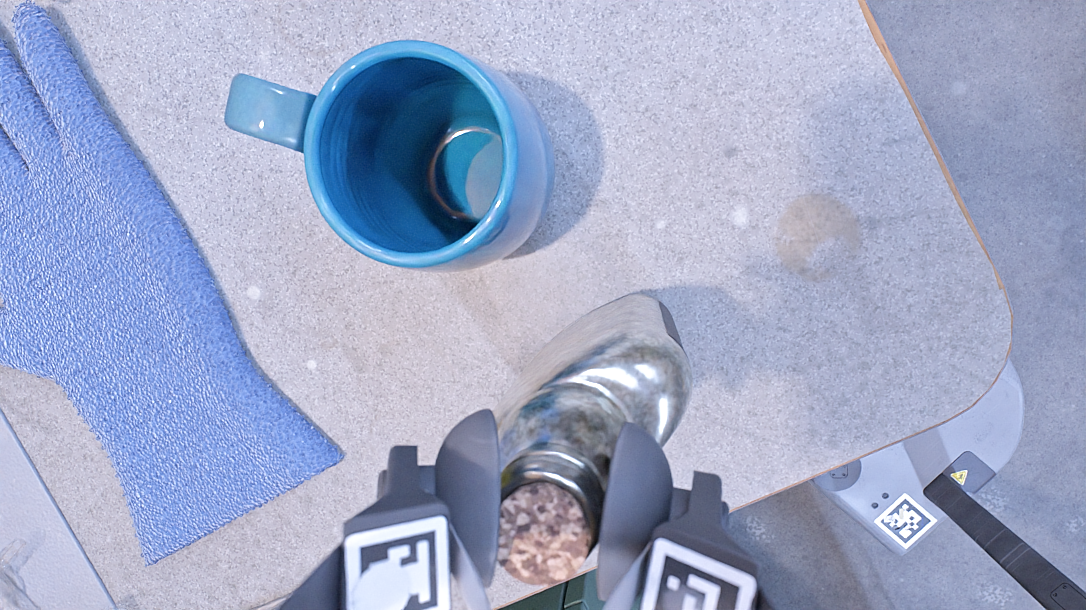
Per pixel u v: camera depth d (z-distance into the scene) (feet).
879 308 1.002
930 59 3.103
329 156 0.784
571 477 0.460
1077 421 3.227
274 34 1.088
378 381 1.148
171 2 1.108
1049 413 3.241
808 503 3.489
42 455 1.280
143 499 1.209
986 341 0.985
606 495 0.419
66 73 1.100
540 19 1.019
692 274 1.038
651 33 0.997
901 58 3.121
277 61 1.094
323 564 0.329
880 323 1.005
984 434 2.805
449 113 1.012
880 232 0.987
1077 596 1.958
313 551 1.216
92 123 1.110
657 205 1.032
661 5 0.989
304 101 0.757
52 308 1.183
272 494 1.170
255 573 1.242
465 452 0.440
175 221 1.141
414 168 1.039
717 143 1.005
